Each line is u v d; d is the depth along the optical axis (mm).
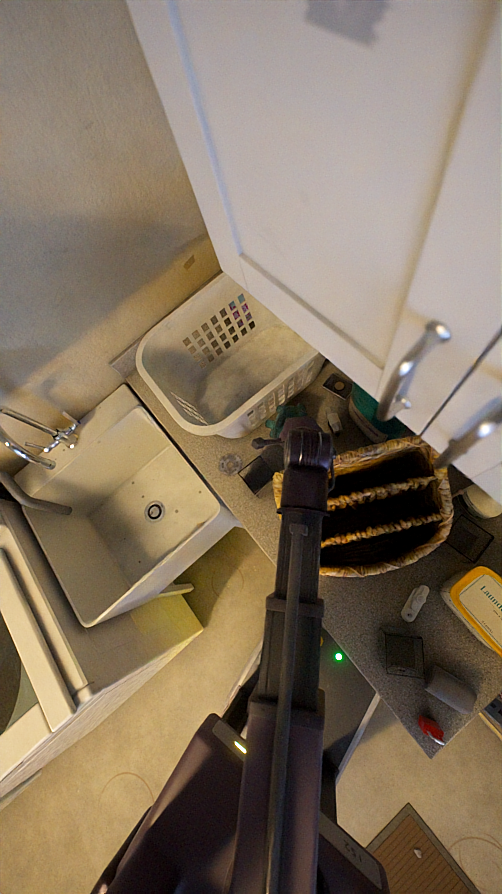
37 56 583
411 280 264
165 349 975
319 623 454
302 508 501
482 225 186
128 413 1186
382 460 791
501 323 218
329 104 216
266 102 255
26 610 961
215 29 246
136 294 1022
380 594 848
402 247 249
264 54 229
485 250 194
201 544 1165
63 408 1148
